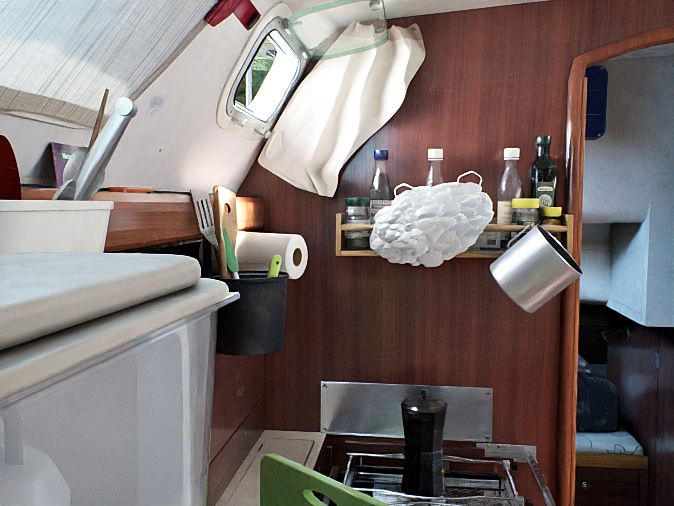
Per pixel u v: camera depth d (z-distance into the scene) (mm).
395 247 1465
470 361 1660
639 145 2331
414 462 1449
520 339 1641
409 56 1573
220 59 1118
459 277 1647
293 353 1713
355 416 1700
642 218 2383
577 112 1572
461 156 1625
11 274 201
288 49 1429
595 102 2282
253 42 1200
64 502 205
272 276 1164
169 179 1204
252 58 1233
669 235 2342
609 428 2953
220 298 253
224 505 1305
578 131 1576
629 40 1547
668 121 2314
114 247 856
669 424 2585
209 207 1202
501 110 1605
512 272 1365
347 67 1597
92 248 596
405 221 1460
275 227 1694
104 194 828
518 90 1597
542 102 1593
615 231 2726
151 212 964
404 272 1663
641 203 2347
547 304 1627
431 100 1623
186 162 1237
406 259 1477
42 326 157
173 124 1084
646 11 1551
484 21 1595
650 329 2794
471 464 1679
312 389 1714
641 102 2320
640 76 2314
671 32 1534
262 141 1656
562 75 1583
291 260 1406
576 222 1592
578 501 2847
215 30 1036
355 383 1692
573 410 1633
